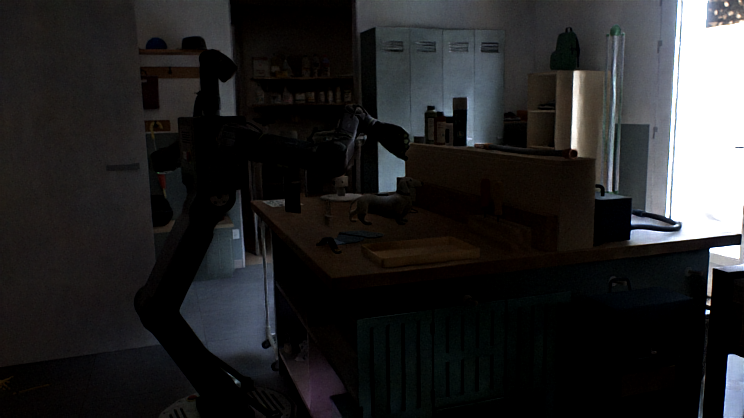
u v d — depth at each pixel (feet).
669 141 14.917
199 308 14.161
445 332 5.819
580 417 6.578
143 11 16.050
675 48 14.541
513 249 6.086
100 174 11.092
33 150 10.661
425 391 5.843
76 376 10.593
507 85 19.757
